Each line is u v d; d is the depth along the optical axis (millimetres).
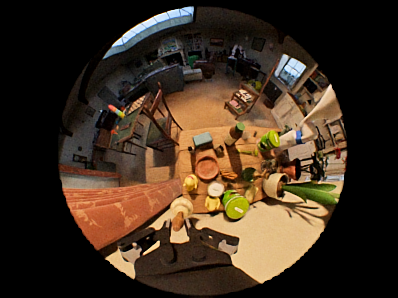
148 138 794
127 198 171
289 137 201
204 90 1582
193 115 1371
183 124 1335
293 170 193
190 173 364
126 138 542
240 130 228
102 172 577
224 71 2024
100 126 982
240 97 952
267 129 393
